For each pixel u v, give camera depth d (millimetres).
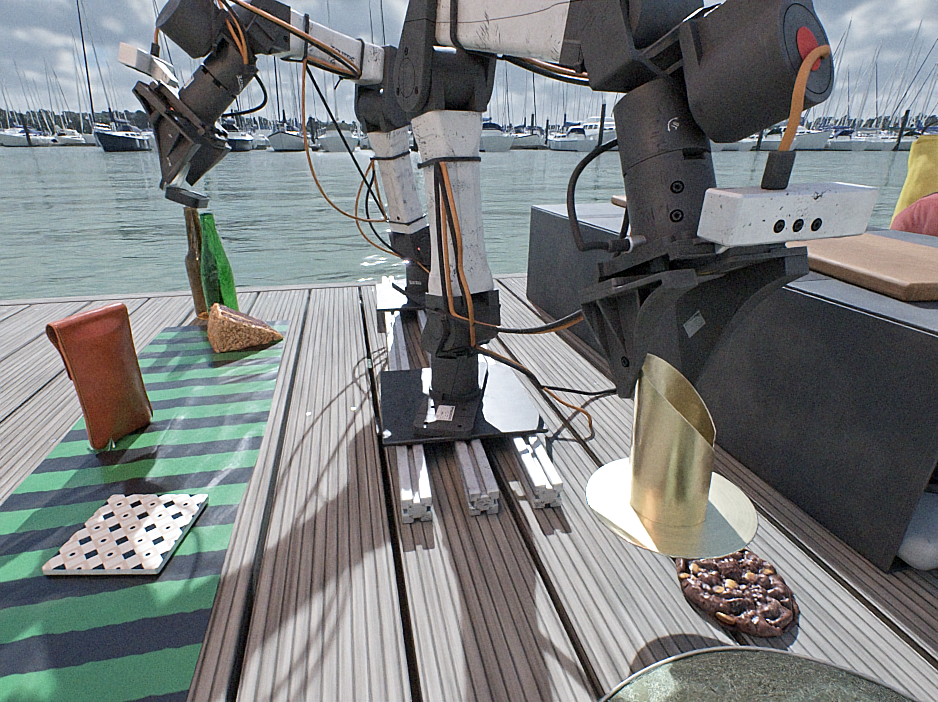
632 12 309
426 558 459
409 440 574
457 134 531
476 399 644
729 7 278
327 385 783
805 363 498
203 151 778
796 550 469
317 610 408
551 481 516
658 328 724
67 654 371
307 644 380
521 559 458
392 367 773
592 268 894
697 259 321
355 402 733
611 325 356
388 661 368
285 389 771
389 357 810
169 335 980
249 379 801
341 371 831
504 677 357
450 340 584
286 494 541
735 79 273
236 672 376
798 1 266
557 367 847
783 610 397
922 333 395
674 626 396
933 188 1474
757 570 433
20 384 784
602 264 366
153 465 585
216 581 432
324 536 484
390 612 406
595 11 324
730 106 282
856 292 485
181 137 700
